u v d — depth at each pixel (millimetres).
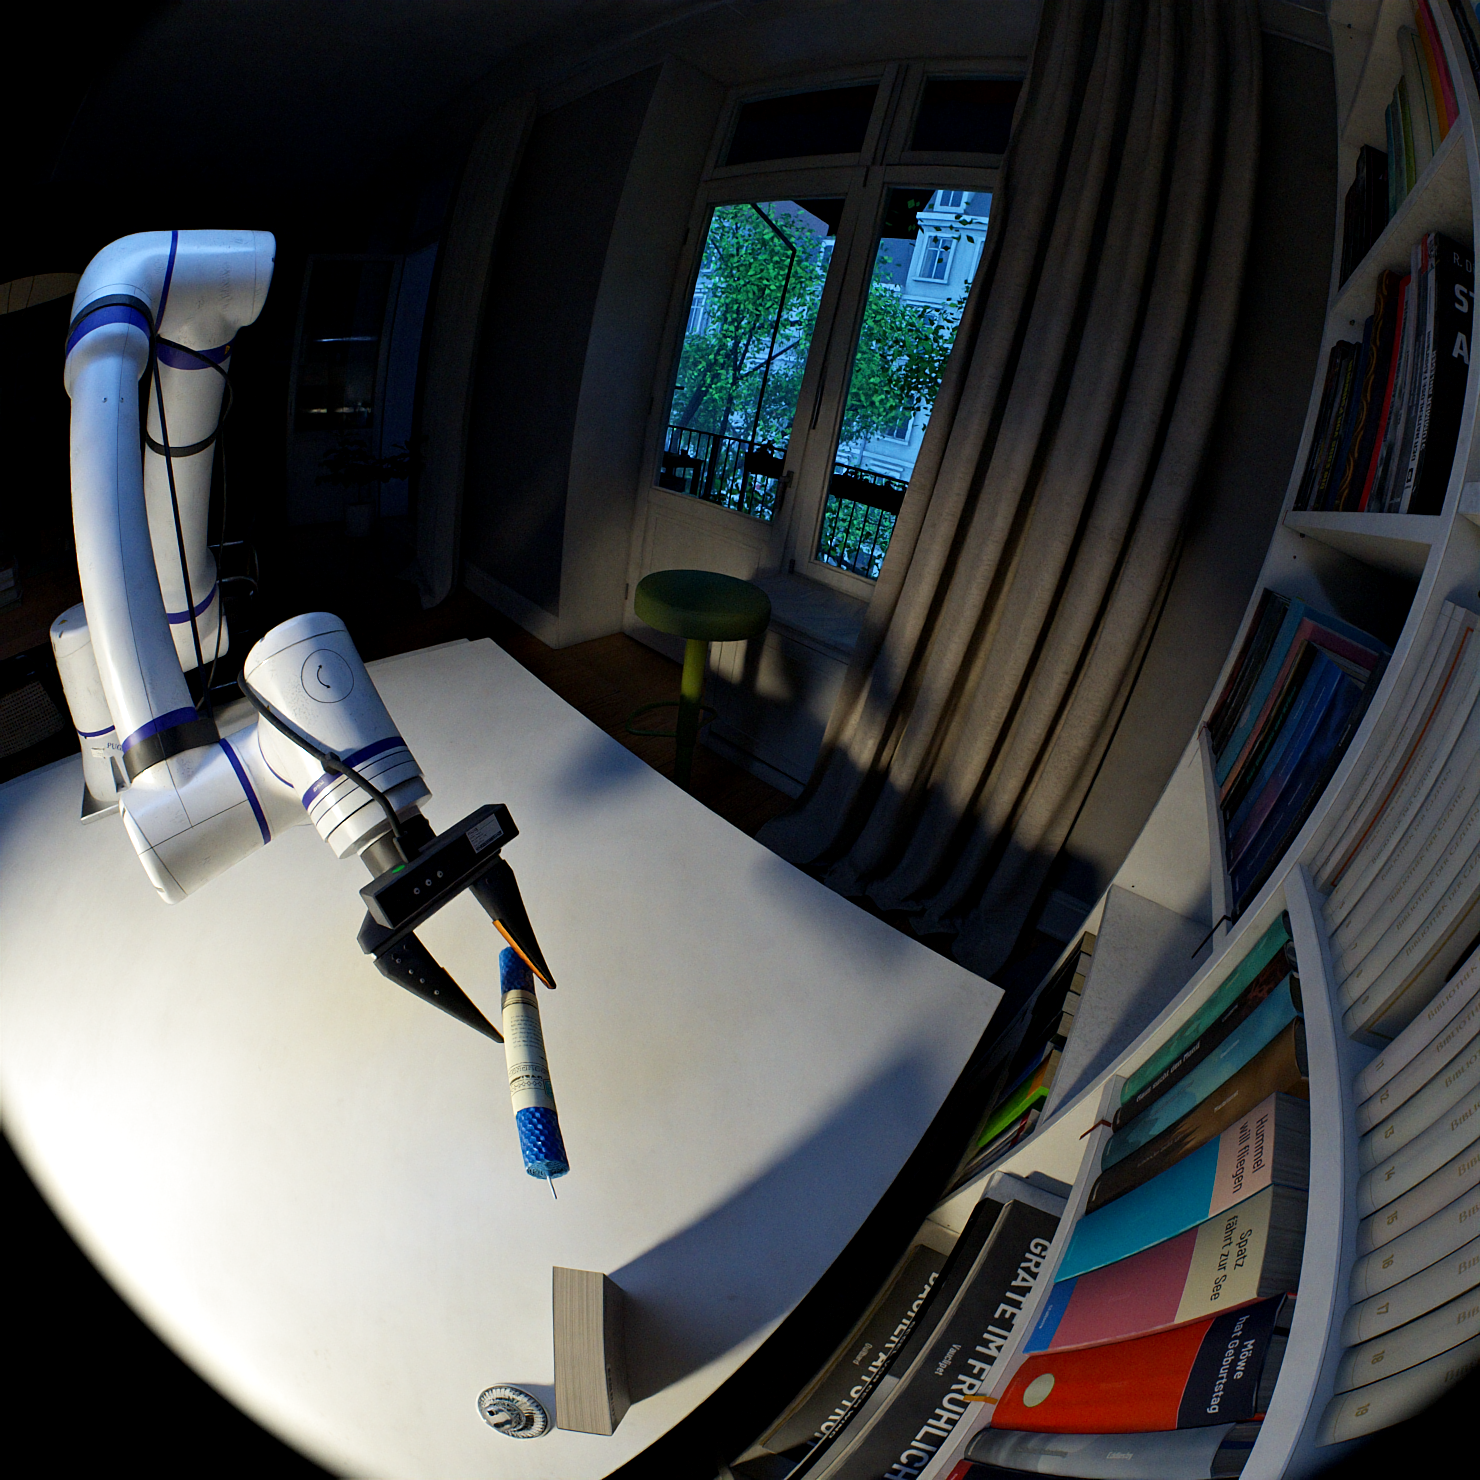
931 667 1491
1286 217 864
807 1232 356
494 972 530
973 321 1273
